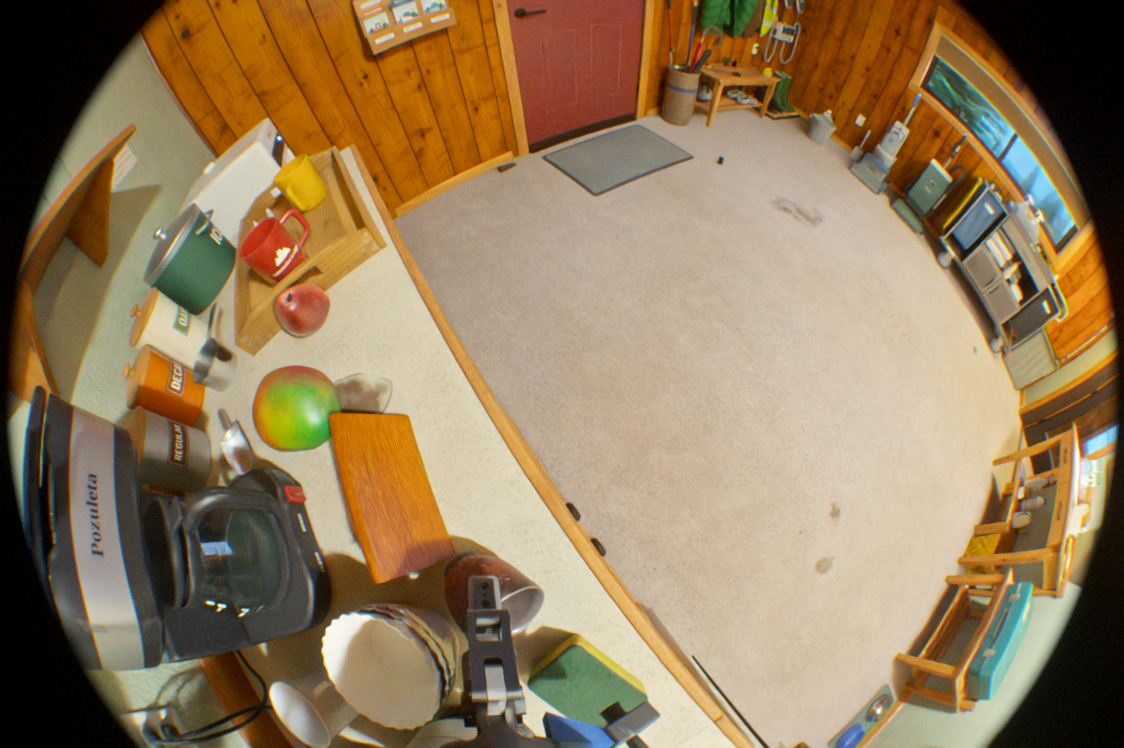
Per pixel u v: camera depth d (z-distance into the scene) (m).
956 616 0.609
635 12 1.113
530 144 1.776
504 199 1.666
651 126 1.906
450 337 0.362
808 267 1.443
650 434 1.213
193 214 0.314
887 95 1.131
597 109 1.749
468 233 1.591
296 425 0.266
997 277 0.898
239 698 0.169
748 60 1.690
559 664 0.222
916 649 0.700
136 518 0.084
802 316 1.346
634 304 1.396
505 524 0.295
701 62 1.363
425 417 0.333
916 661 0.576
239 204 0.500
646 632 0.254
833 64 1.355
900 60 0.724
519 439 0.325
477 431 0.326
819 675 0.802
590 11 1.047
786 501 1.090
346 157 0.543
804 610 0.930
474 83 1.228
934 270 1.456
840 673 0.781
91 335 0.150
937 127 0.888
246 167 0.444
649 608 0.961
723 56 1.605
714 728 0.205
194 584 0.127
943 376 1.187
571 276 1.459
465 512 0.300
